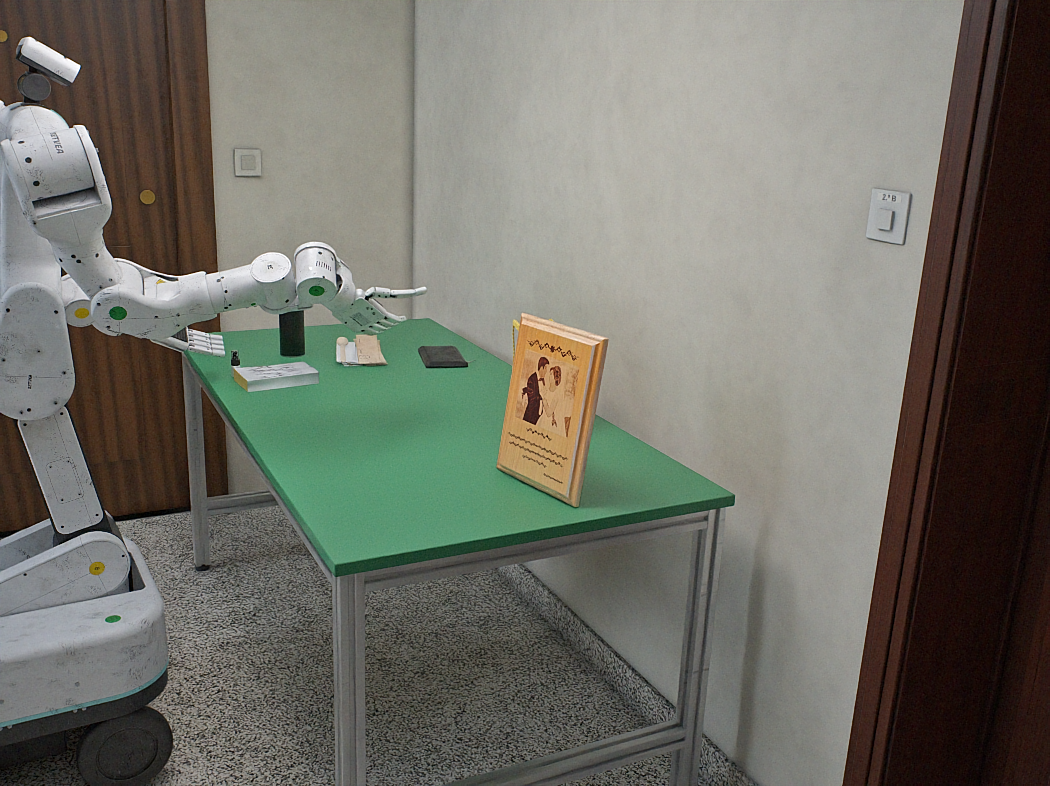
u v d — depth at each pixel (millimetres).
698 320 2087
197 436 2914
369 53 3279
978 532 1662
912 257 1575
